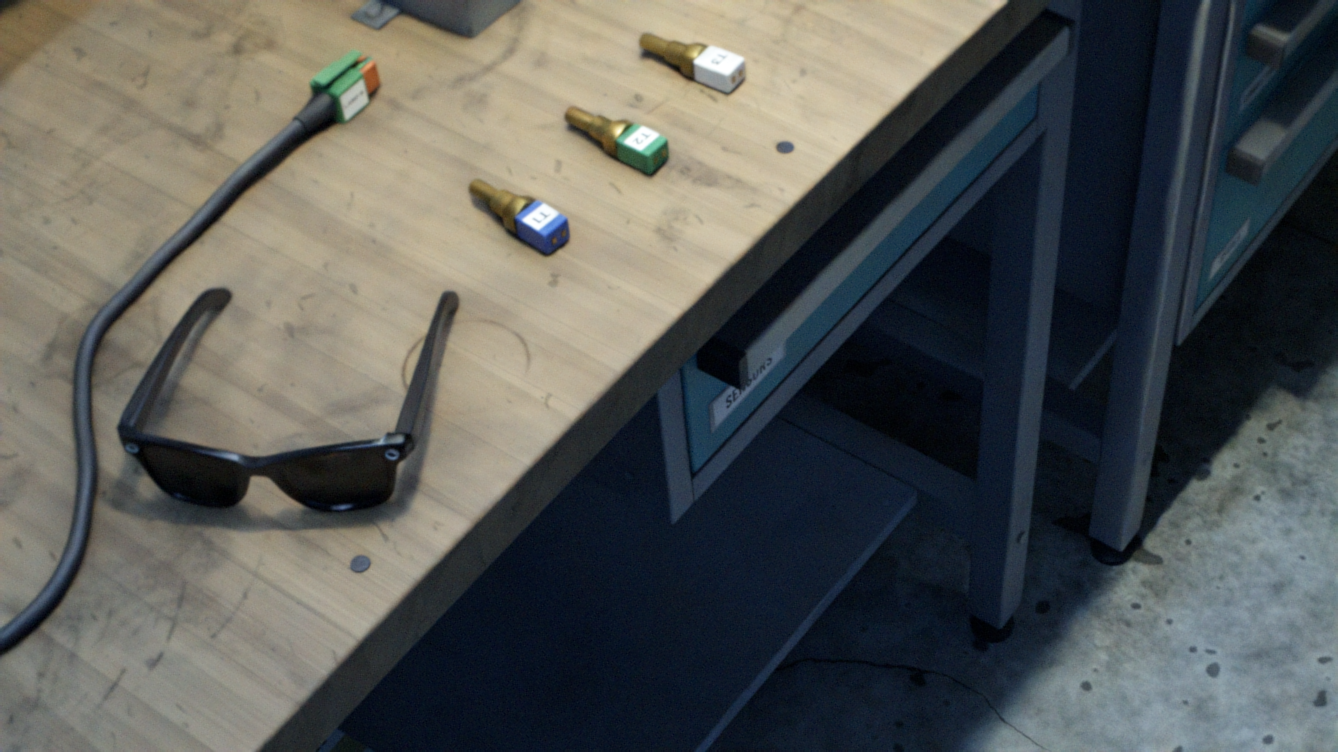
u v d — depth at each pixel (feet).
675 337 3.465
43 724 3.019
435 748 5.772
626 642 5.954
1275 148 5.491
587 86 3.760
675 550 6.127
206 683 3.054
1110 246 5.866
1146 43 5.190
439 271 3.504
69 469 3.286
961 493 6.229
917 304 6.650
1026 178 4.935
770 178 3.613
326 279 3.501
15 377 3.402
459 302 3.463
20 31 3.935
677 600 6.030
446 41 3.846
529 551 6.134
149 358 3.414
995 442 5.828
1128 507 6.516
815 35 3.830
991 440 5.832
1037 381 5.639
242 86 3.796
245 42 3.871
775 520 6.182
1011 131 4.549
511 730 5.800
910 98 3.758
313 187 3.630
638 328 3.421
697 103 3.727
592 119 3.640
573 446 3.357
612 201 3.588
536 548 6.139
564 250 3.524
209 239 3.567
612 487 4.133
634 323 3.427
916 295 6.671
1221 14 4.907
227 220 3.592
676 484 4.021
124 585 3.155
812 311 3.913
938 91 3.844
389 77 3.793
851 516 6.187
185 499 3.229
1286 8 5.166
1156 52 5.015
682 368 3.804
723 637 5.959
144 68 3.842
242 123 3.736
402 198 3.607
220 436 3.314
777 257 3.635
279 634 3.100
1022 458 5.867
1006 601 6.450
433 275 3.499
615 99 3.738
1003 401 5.664
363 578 3.153
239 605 3.130
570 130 3.693
